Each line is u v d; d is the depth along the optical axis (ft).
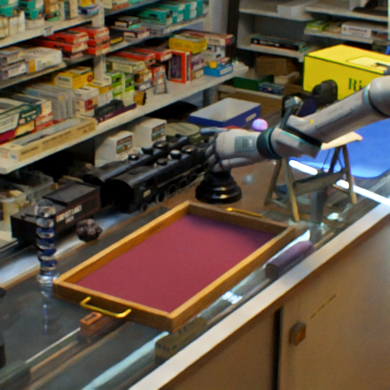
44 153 12.552
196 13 15.771
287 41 17.932
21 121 12.571
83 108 13.777
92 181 6.978
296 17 17.474
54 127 12.961
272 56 18.292
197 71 15.375
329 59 9.185
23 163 12.281
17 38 12.788
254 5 18.225
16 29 12.710
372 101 5.521
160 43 15.859
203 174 7.395
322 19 17.878
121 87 14.461
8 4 12.446
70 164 14.148
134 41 14.778
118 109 13.942
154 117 16.025
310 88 9.417
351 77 9.032
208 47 15.875
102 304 5.659
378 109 5.546
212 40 15.788
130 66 14.262
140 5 14.673
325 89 8.960
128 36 14.494
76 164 14.869
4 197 12.898
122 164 6.990
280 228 6.519
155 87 14.647
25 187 12.992
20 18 12.718
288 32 18.818
